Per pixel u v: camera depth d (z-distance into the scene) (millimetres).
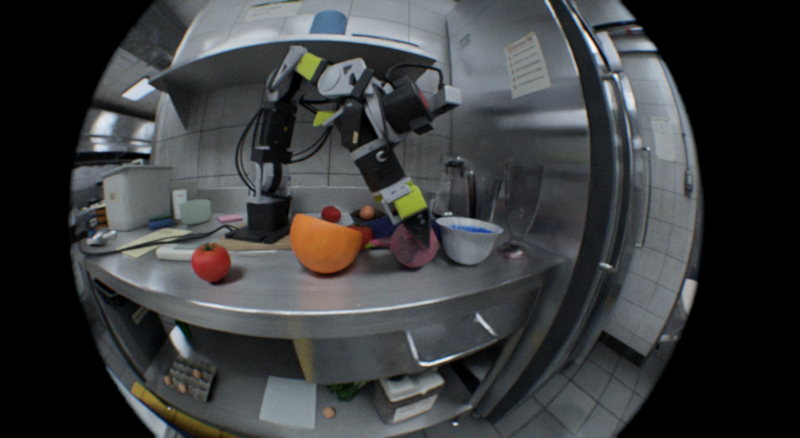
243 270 225
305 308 174
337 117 217
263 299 173
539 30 247
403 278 257
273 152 333
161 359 260
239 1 343
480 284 238
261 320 155
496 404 398
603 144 207
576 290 278
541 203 395
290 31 519
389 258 325
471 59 573
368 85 186
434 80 740
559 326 299
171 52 687
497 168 547
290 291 199
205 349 490
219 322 141
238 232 327
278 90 288
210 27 345
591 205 258
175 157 484
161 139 428
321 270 230
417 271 280
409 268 289
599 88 170
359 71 189
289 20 497
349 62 193
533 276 261
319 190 690
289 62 250
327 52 437
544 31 234
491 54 466
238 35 438
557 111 305
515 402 331
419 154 791
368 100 197
